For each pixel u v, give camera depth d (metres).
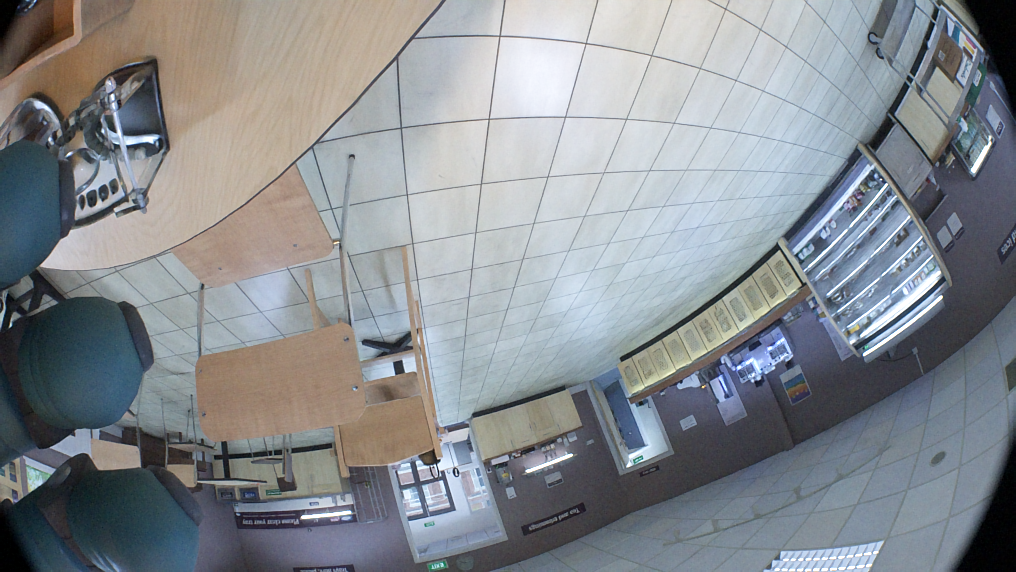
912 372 1.785
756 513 2.387
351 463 1.052
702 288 3.824
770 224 2.834
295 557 4.050
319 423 0.570
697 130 1.366
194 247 0.544
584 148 1.304
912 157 1.371
